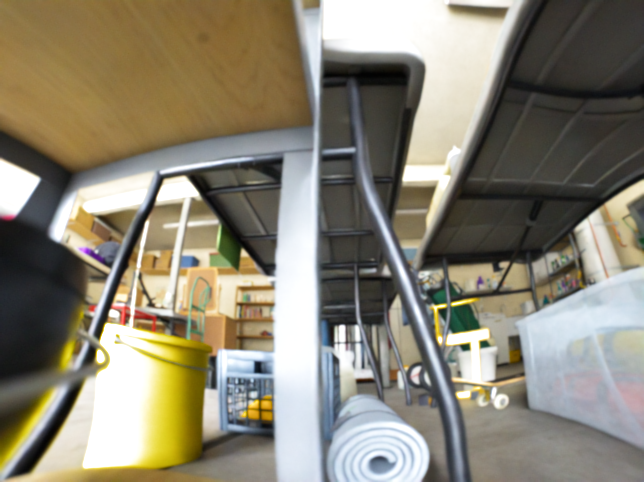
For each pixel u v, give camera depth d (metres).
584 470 0.339
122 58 0.199
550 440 0.439
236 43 0.211
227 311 5.945
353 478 0.314
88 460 0.363
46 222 0.301
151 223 5.322
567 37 0.401
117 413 0.374
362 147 0.437
